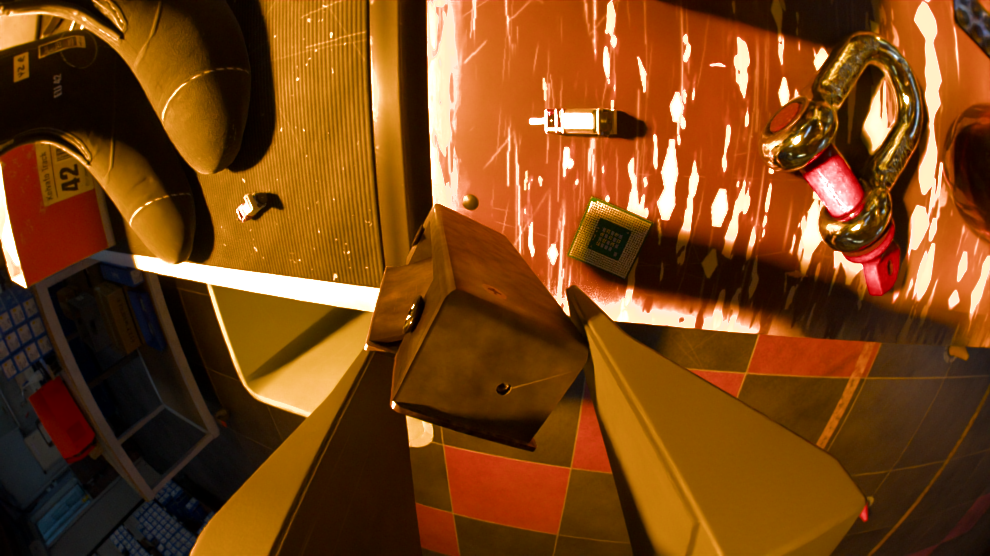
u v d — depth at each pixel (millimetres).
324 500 57
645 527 59
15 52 110
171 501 2690
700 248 188
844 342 872
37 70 137
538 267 218
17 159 208
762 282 184
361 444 75
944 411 780
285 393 663
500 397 79
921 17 89
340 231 258
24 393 1919
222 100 211
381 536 70
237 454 2189
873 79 121
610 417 74
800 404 986
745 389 1027
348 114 223
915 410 835
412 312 84
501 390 79
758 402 1029
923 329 153
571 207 200
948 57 89
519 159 198
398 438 93
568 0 159
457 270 82
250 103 239
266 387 677
